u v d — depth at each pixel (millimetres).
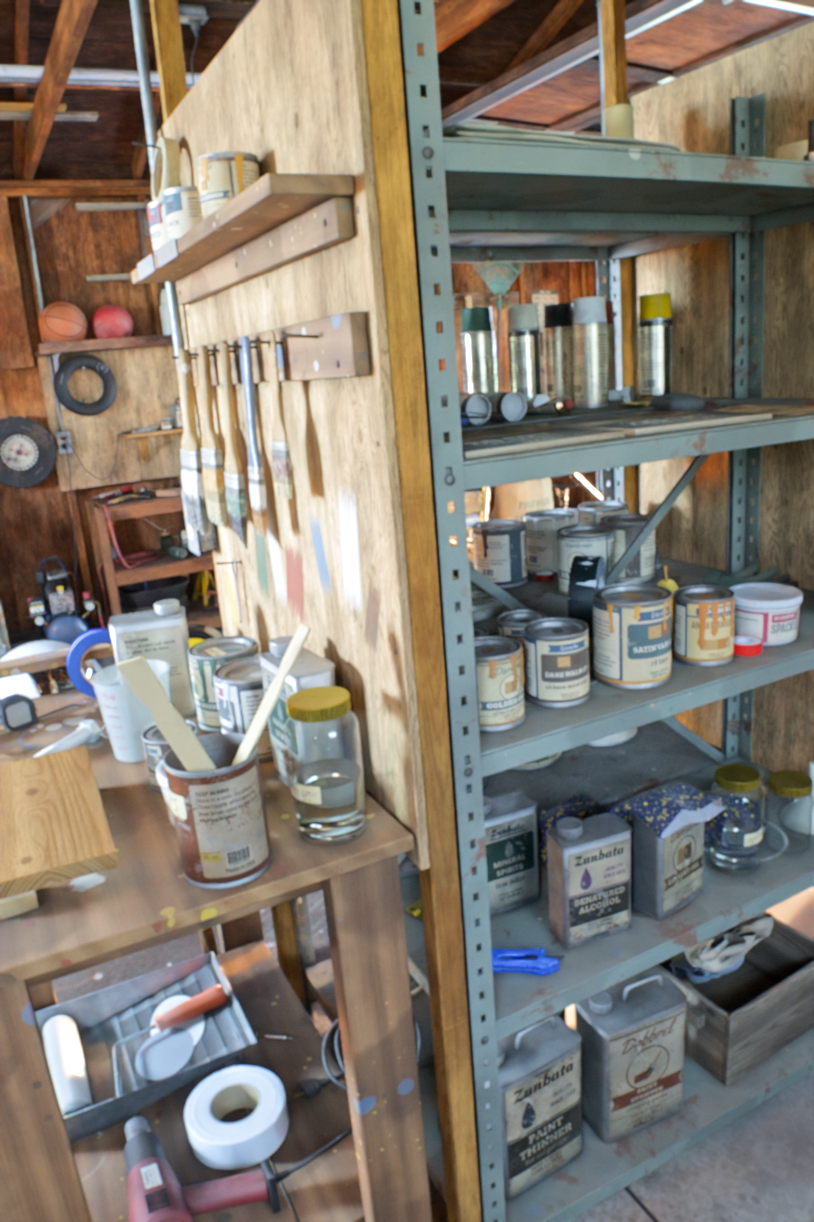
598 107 3183
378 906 1036
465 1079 1138
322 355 947
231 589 1566
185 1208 1149
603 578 1422
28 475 4501
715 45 2614
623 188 1197
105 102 4064
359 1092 1085
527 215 1335
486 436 1151
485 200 1219
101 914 903
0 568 4754
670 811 1286
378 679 1033
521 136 946
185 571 4658
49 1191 915
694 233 1528
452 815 1033
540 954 1261
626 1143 1423
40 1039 882
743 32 2509
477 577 1454
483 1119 1183
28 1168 898
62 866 893
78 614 4576
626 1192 1439
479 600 1596
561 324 1766
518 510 5595
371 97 811
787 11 2354
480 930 1105
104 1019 1598
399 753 1020
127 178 4629
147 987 1627
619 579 1743
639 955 1265
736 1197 1409
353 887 1014
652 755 1884
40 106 3427
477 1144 1198
